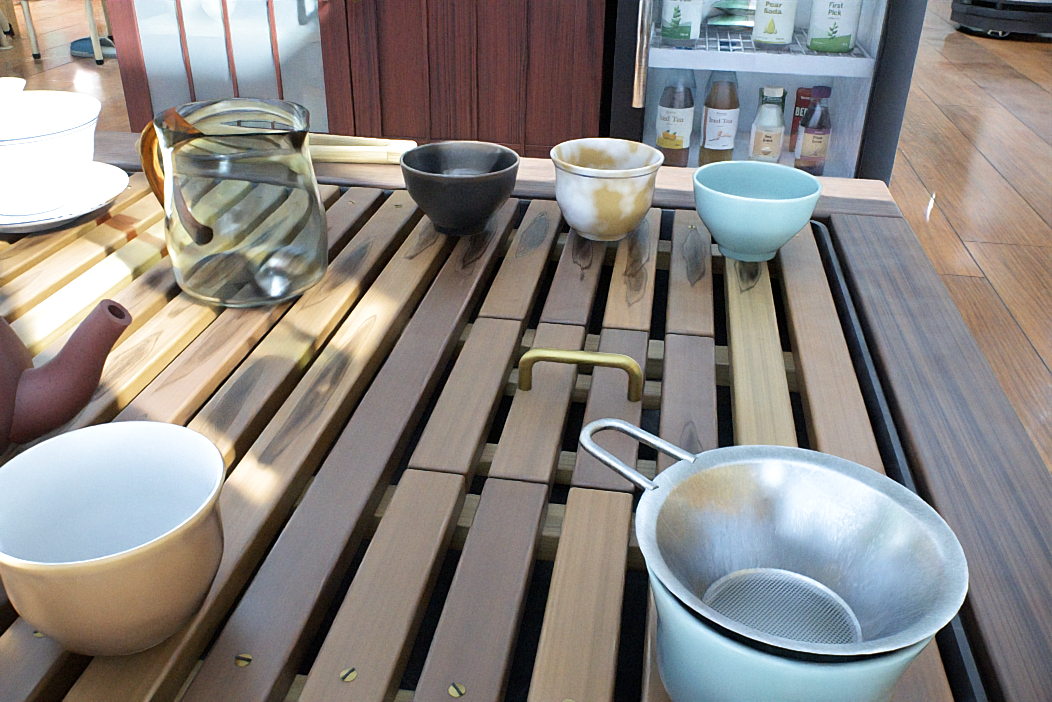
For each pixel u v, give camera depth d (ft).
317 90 5.553
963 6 12.810
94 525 0.881
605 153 1.746
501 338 1.353
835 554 0.809
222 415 1.157
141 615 0.754
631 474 0.800
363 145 2.103
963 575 0.694
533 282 1.525
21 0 10.166
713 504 0.817
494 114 5.450
